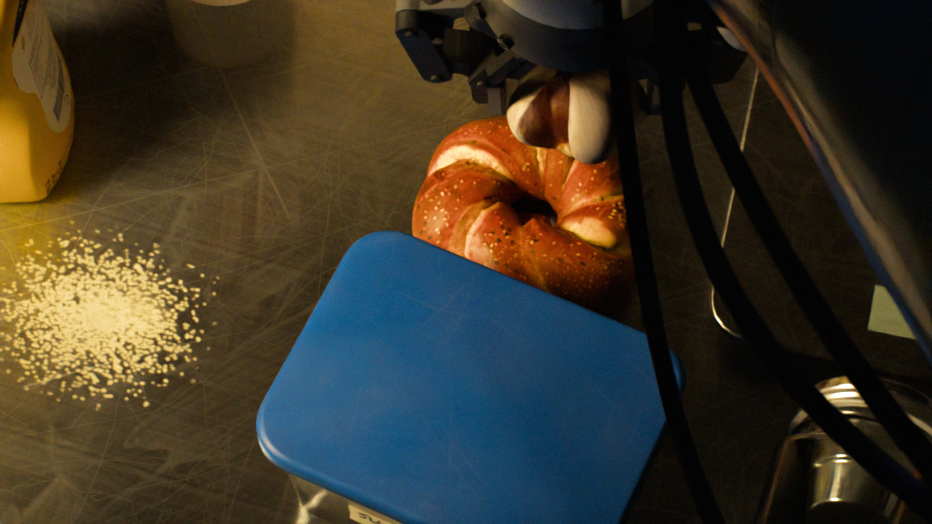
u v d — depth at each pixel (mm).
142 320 1078
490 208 1072
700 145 1126
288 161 1119
